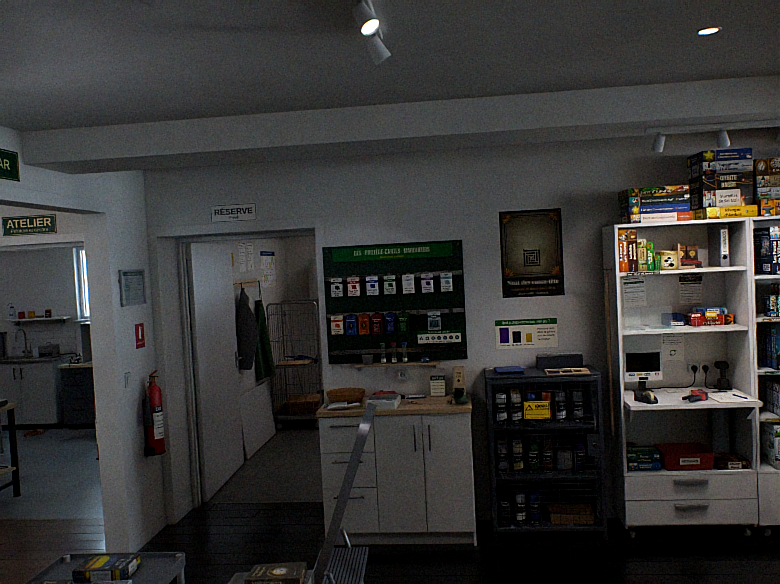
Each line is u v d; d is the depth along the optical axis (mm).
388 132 3526
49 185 3953
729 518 4427
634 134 3789
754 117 3465
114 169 4066
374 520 4603
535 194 4867
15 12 2067
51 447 7844
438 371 4992
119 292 4700
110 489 4646
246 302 7090
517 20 2368
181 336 5520
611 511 4914
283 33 2376
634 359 4680
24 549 4905
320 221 5021
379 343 5009
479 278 4932
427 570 4241
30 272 9243
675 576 3998
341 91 3214
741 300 4466
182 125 3631
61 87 2902
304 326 9210
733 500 4419
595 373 4502
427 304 4962
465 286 4945
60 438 8263
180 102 3263
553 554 4373
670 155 4764
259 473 6430
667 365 4803
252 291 7677
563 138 3798
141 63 2630
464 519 4543
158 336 5183
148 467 5001
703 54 2910
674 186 4408
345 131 3547
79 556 2569
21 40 2310
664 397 4491
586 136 3772
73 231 5219
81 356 9159
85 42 2363
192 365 5632
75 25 2199
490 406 4556
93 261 4585
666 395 4549
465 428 4515
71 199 4158
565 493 4919
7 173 3582
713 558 4200
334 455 4611
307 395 8501
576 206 4843
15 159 3653
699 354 4778
